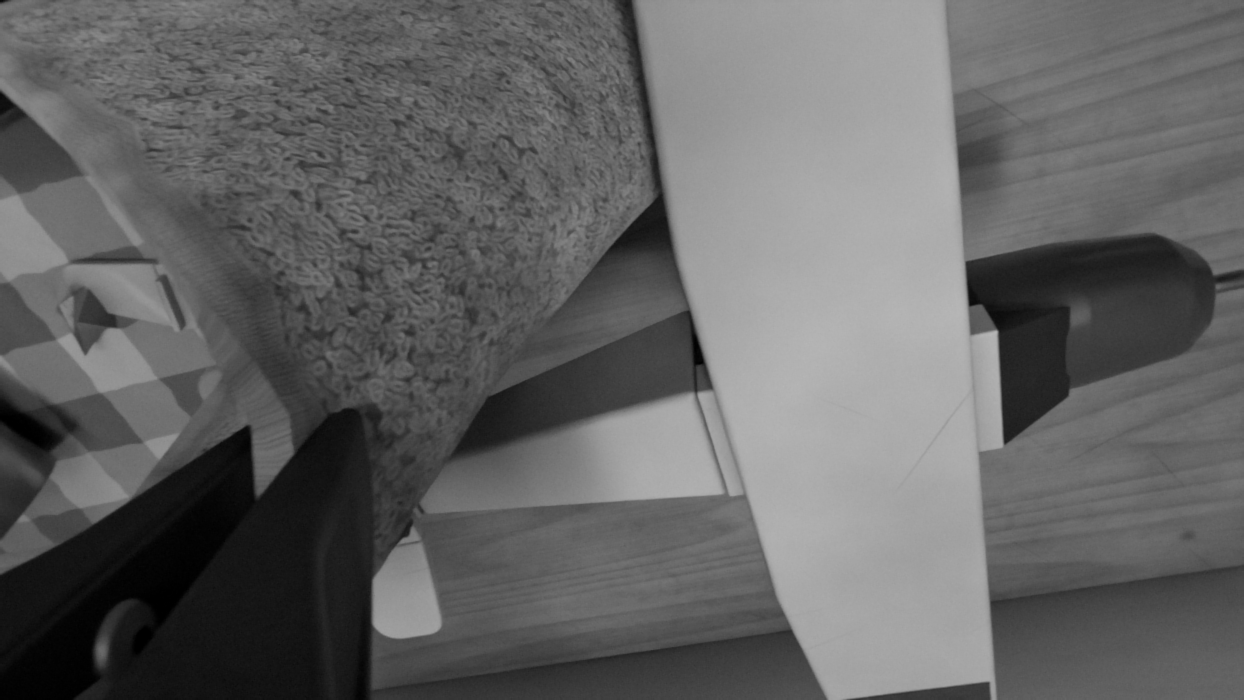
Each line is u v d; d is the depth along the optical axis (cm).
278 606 5.5
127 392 33.7
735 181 14.0
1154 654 35.3
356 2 13.8
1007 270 17.6
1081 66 24.7
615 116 15.2
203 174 9.7
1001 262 17.9
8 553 40.3
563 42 14.5
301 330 8.9
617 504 36.5
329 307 9.3
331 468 7.6
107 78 11.6
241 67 11.7
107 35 12.8
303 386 8.6
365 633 8.3
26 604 5.6
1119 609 37.3
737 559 38.2
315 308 9.2
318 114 11.0
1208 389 31.4
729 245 14.7
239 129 10.5
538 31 14.3
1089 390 31.7
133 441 35.3
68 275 29.9
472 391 11.6
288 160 10.2
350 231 9.9
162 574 6.6
